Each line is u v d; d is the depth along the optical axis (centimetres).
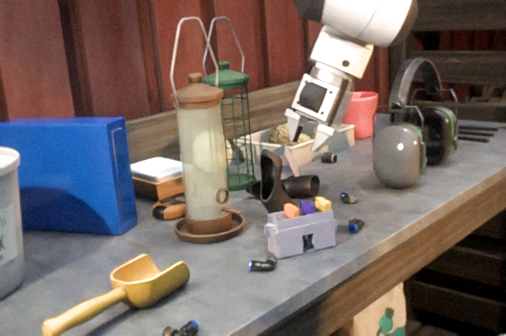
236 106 148.5
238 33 150.1
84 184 99.9
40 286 84.3
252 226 100.3
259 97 154.0
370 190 113.5
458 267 203.0
